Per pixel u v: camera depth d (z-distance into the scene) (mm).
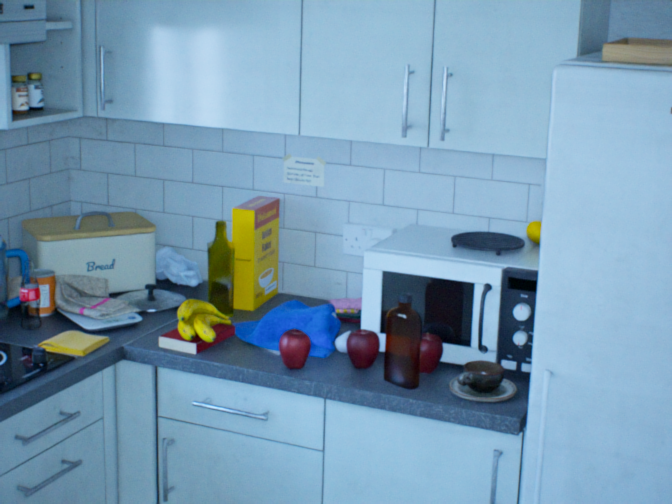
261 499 2772
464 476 2532
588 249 2237
